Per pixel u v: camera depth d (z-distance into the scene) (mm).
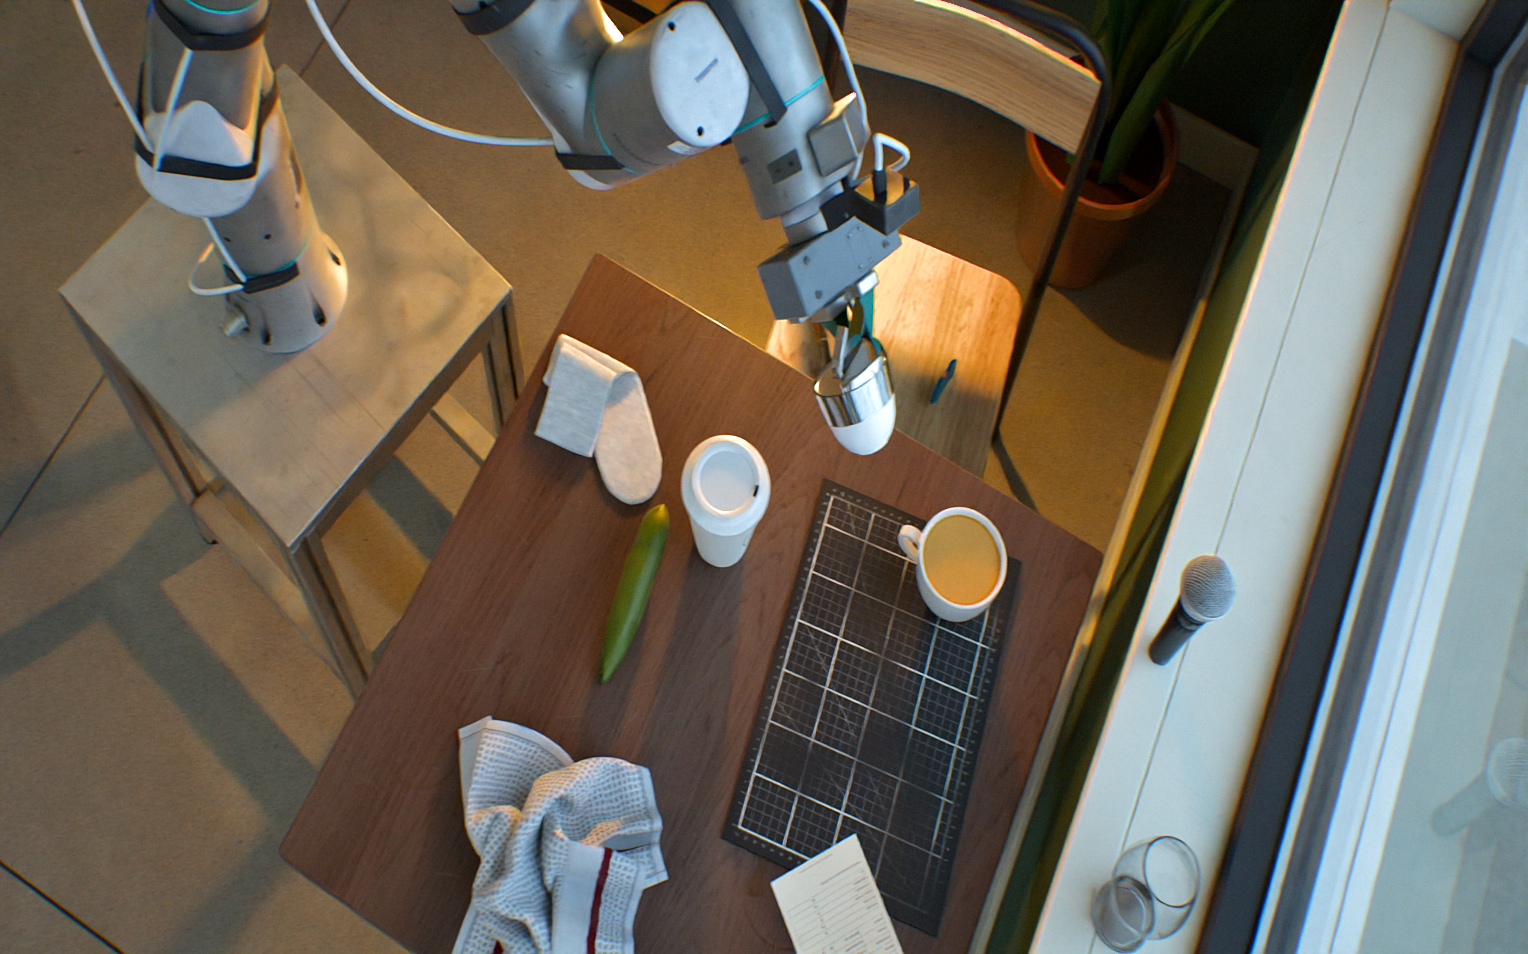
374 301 1825
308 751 2250
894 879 1463
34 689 2269
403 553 2372
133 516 2377
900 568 1583
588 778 1451
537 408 1639
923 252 2071
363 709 1509
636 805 1478
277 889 2174
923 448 1639
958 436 1969
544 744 1483
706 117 1203
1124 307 2588
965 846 1481
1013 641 1561
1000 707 1535
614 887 1435
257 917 2159
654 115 1201
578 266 2577
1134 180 2405
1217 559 1285
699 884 1458
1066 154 2416
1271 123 2543
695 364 1667
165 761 2236
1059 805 1895
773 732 1513
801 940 1439
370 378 1786
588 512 1597
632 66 1212
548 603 1557
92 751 2238
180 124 1383
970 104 2733
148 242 1843
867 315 1344
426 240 1859
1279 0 2359
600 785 1477
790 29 1249
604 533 1588
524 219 2607
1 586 2327
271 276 1692
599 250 2590
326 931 2155
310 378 1783
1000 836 1486
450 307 1826
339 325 1811
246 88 1387
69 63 2691
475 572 1567
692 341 1677
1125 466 2476
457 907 1441
